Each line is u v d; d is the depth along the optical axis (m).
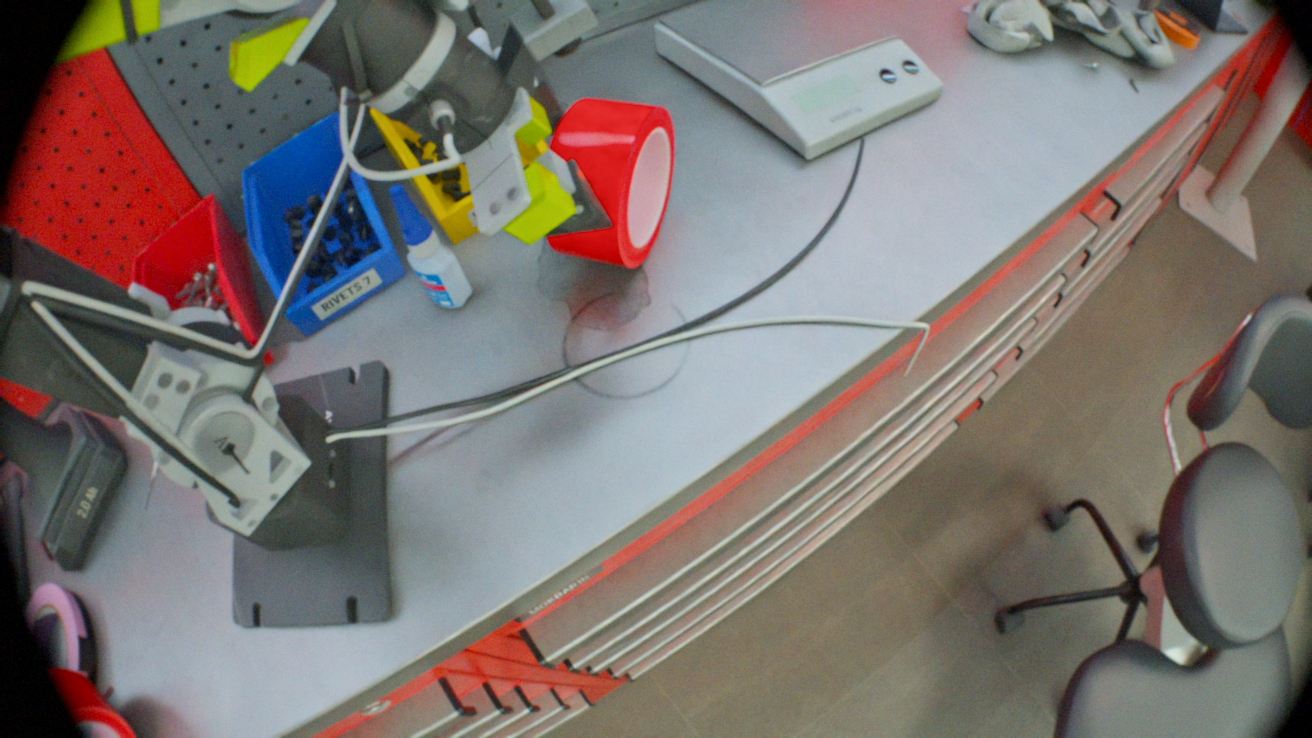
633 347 0.401
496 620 0.338
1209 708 0.653
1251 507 0.661
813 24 0.531
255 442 0.257
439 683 0.376
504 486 0.363
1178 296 1.577
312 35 0.189
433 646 0.315
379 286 0.439
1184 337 1.499
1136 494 1.277
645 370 0.398
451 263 0.394
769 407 0.382
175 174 0.400
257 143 0.445
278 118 0.444
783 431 0.400
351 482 0.355
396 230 0.474
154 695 0.280
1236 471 0.699
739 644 1.192
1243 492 0.677
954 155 0.494
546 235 0.312
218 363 0.228
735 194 0.472
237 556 0.329
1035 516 1.279
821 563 1.268
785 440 0.436
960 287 0.427
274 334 0.253
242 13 0.154
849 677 1.141
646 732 1.106
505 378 0.400
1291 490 1.206
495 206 0.263
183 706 0.279
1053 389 1.440
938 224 0.453
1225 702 0.649
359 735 0.353
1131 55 0.602
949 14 0.635
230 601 0.322
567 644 0.392
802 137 0.473
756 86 0.483
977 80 0.558
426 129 0.254
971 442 1.383
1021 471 1.338
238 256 0.437
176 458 0.183
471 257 0.453
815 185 0.475
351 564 0.329
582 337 0.413
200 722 0.275
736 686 1.148
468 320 0.424
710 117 0.522
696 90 0.544
